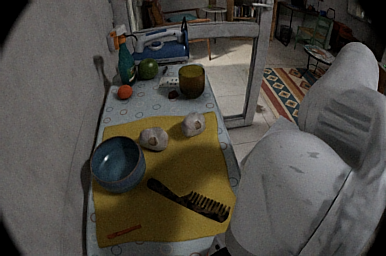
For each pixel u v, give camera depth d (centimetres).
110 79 80.2
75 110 46.1
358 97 11.3
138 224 36.0
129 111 58.1
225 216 36.4
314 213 8.5
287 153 10.8
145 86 66.2
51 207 28.3
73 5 39.0
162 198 39.9
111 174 41.9
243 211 12.9
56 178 32.9
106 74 74.8
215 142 49.2
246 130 165.9
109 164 43.3
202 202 38.7
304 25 292.1
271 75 222.4
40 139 29.0
